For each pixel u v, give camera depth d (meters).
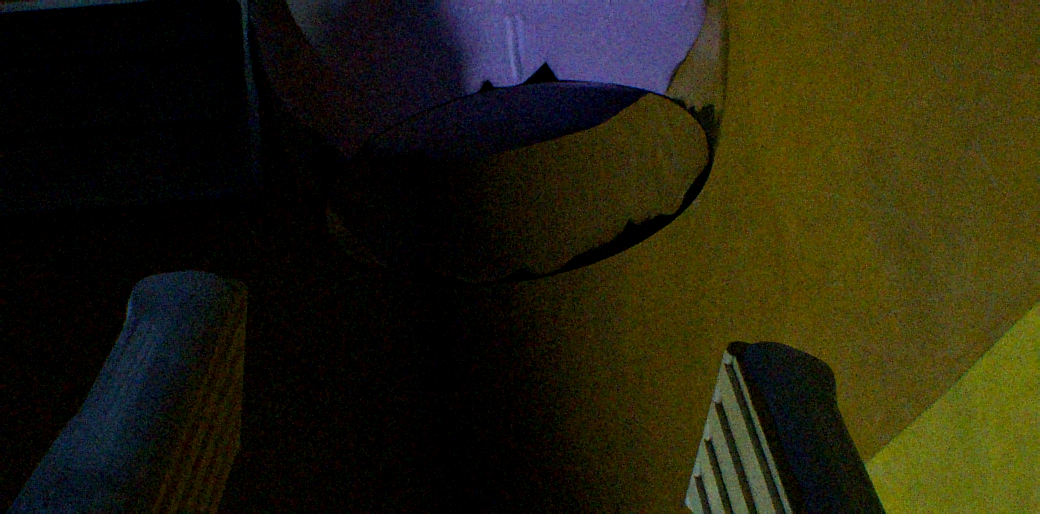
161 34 1.366
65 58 1.344
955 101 0.375
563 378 0.852
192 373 0.132
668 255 0.636
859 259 0.443
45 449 1.211
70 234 1.318
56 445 0.127
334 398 1.287
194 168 1.297
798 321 0.495
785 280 0.504
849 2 0.434
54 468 0.116
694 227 0.598
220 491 0.148
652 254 0.659
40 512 0.110
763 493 0.135
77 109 1.309
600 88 0.335
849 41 0.437
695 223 0.596
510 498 1.044
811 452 0.135
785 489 0.130
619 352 0.727
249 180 1.288
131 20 1.369
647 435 0.688
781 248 0.506
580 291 0.796
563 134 0.351
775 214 0.509
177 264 1.324
